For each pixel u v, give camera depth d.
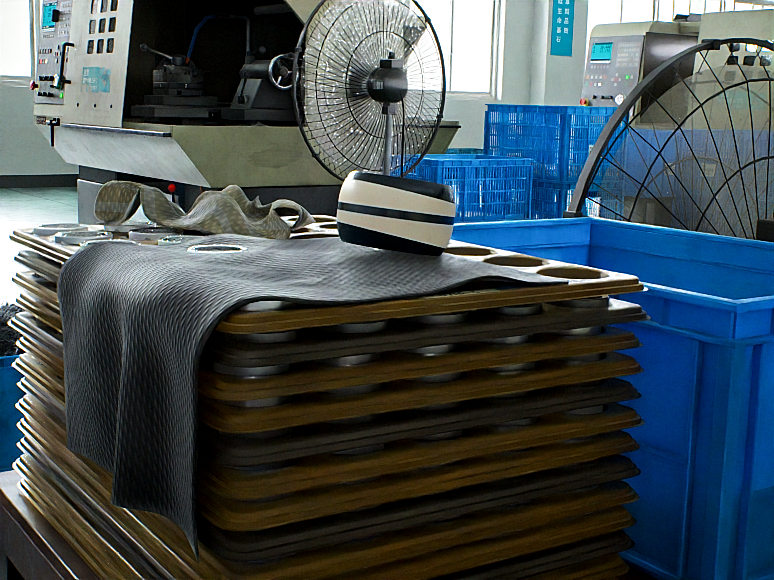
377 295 0.589
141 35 4.713
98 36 4.285
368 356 0.592
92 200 4.936
